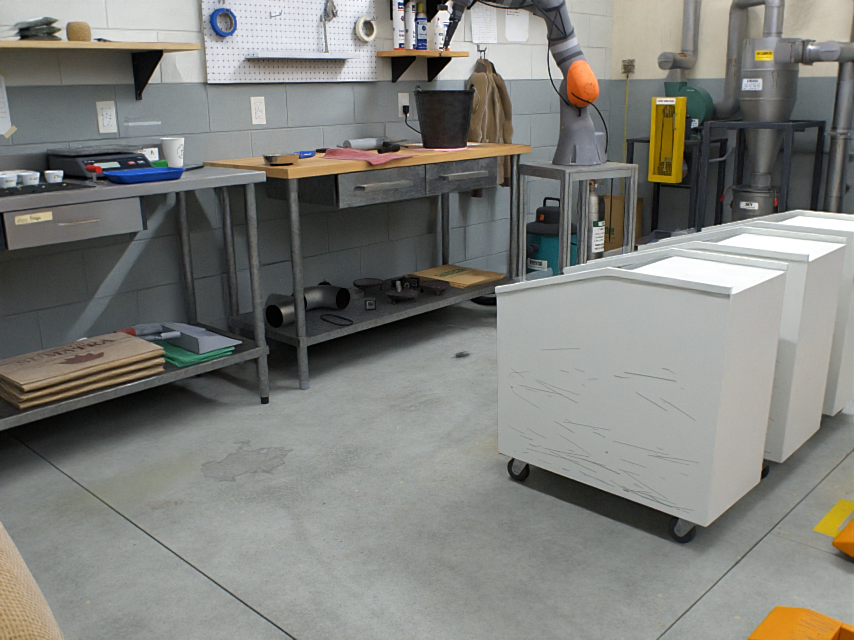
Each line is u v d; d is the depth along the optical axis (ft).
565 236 12.766
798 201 15.952
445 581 6.685
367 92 13.248
